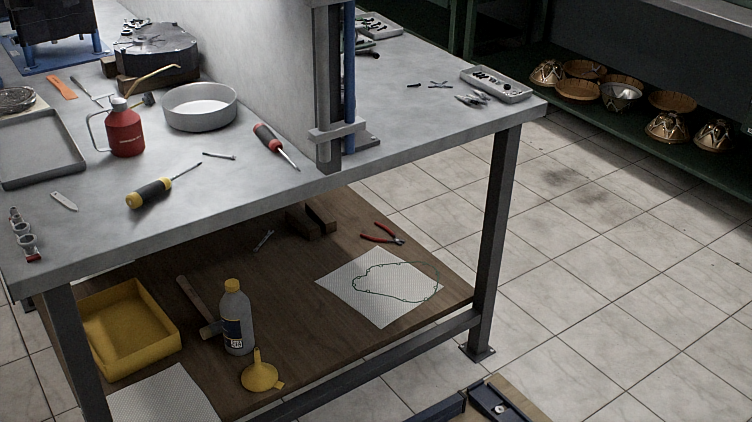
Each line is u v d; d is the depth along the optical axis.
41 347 2.235
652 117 3.344
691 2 2.700
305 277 2.226
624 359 2.254
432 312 2.103
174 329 1.940
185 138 1.566
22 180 1.376
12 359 2.187
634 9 3.671
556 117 3.719
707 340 2.332
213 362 1.912
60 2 1.820
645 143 3.120
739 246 2.785
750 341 2.331
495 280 2.091
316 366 1.911
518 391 2.104
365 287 2.191
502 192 1.894
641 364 2.237
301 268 2.263
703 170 2.932
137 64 1.712
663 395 2.128
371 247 2.365
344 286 2.193
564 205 3.007
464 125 1.648
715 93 3.439
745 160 3.015
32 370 2.152
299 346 1.972
